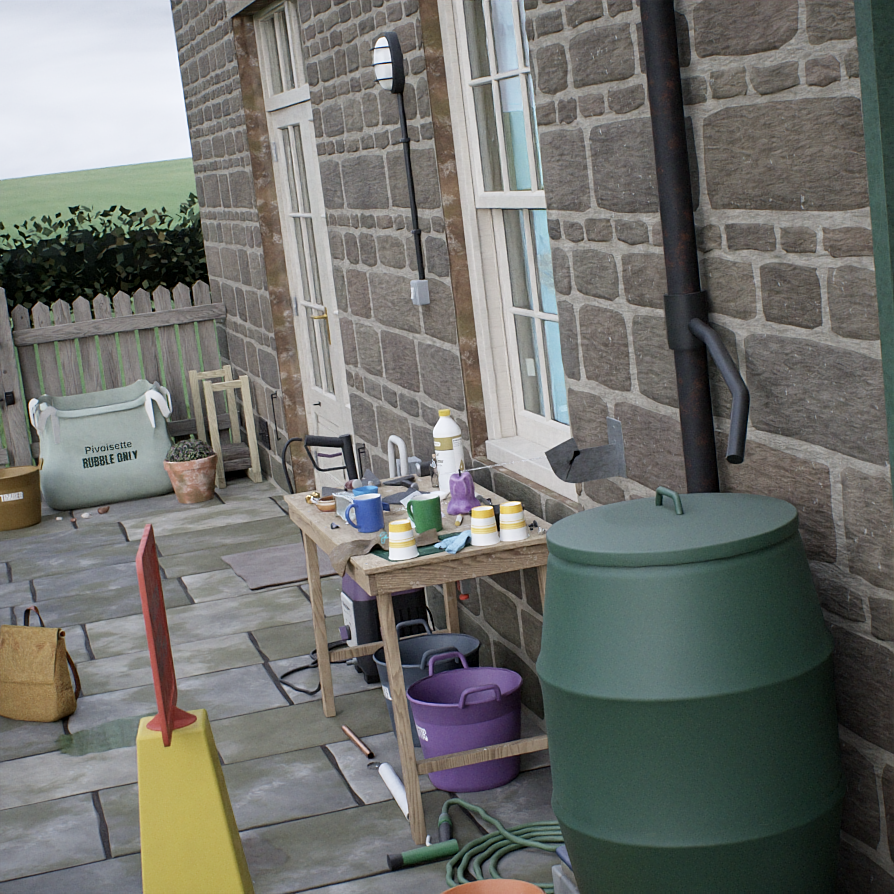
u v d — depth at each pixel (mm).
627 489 4296
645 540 3005
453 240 5579
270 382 9591
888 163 2840
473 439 5683
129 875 4642
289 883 4466
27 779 5508
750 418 3523
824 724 3079
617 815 3045
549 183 4493
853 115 2926
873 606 3132
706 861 3004
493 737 4906
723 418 3656
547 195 4524
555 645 3111
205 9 9758
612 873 3091
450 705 4861
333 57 6756
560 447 4274
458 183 5559
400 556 4549
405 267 6160
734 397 3314
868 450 3057
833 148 3010
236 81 9096
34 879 4692
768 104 3223
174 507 9791
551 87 4359
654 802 3003
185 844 2382
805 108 3086
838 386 3127
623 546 2999
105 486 10080
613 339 4213
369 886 4387
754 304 3418
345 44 6520
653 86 3518
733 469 3642
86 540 9166
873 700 3185
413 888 4344
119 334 10763
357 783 5121
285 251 9142
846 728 3323
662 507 3184
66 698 6080
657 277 3880
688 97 3566
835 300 3085
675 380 3865
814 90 3047
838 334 3097
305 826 4837
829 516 3249
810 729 3041
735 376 3355
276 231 9156
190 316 10820
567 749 3113
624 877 3074
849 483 3145
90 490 10065
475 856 4495
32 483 9710
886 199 2848
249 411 10184
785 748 3005
